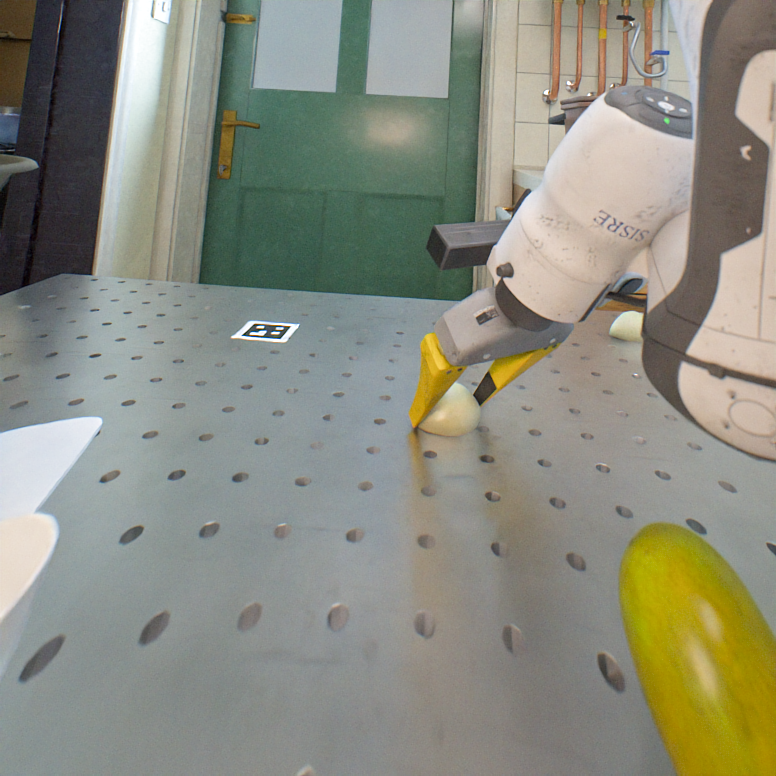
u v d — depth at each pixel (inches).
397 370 25.88
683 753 11.01
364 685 12.03
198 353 26.41
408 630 12.82
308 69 73.63
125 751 11.79
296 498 16.31
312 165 71.40
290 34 74.26
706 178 10.55
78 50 53.96
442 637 12.75
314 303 35.58
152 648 12.86
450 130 71.77
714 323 10.84
